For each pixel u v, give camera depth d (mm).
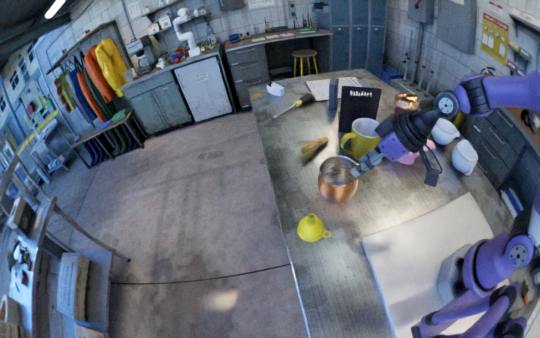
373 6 1816
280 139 660
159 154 2223
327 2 1819
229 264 1233
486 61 950
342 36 2122
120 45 1922
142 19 1786
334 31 2065
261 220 1438
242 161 1901
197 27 2100
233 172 1818
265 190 1624
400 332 229
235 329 930
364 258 361
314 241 409
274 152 620
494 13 458
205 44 2213
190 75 2033
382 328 255
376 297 301
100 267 1024
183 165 2001
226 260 1255
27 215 533
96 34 1637
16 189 2238
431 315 161
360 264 355
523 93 68
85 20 1380
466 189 401
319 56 2433
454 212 358
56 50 1398
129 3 1544
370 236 377
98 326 691
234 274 1181
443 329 151
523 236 86
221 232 1411
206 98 2290
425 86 2089
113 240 1444
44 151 2467
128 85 1848
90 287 899
